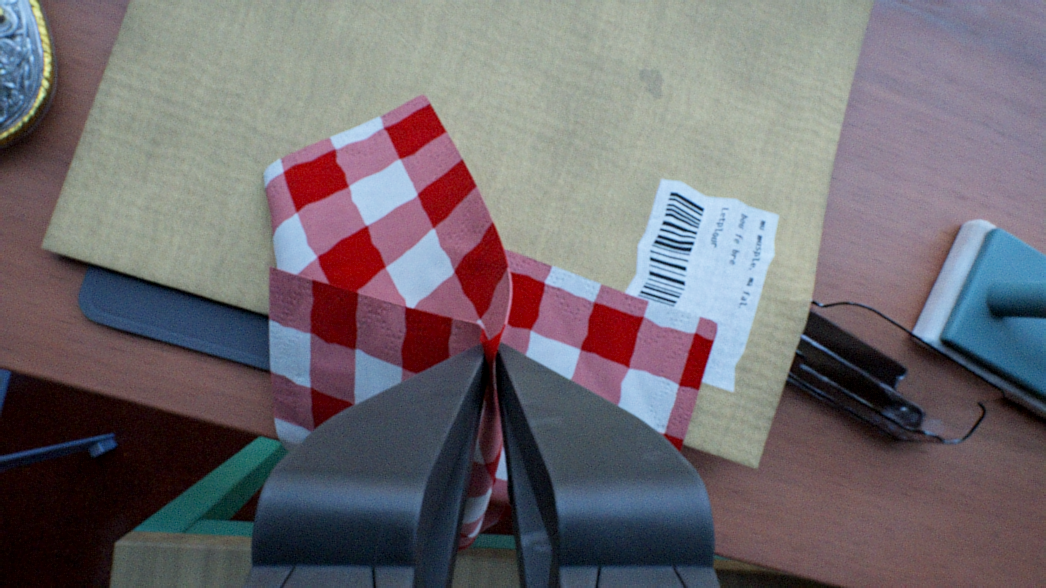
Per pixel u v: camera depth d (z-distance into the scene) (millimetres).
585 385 230
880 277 264
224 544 305
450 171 192
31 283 213
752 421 225
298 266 199
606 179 235
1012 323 254
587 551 69
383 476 72
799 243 233
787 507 257
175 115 213
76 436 1187
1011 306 242
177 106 213
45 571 1179
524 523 107
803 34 249
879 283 264
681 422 226
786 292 227
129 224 211
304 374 201
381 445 80
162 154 212
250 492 439
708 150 240
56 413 1181
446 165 195
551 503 73
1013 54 274
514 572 325
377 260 189
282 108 218
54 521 1181
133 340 218
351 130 221
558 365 230
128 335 218
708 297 231
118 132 210
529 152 232
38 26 202
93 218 209
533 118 232
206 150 214
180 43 213
